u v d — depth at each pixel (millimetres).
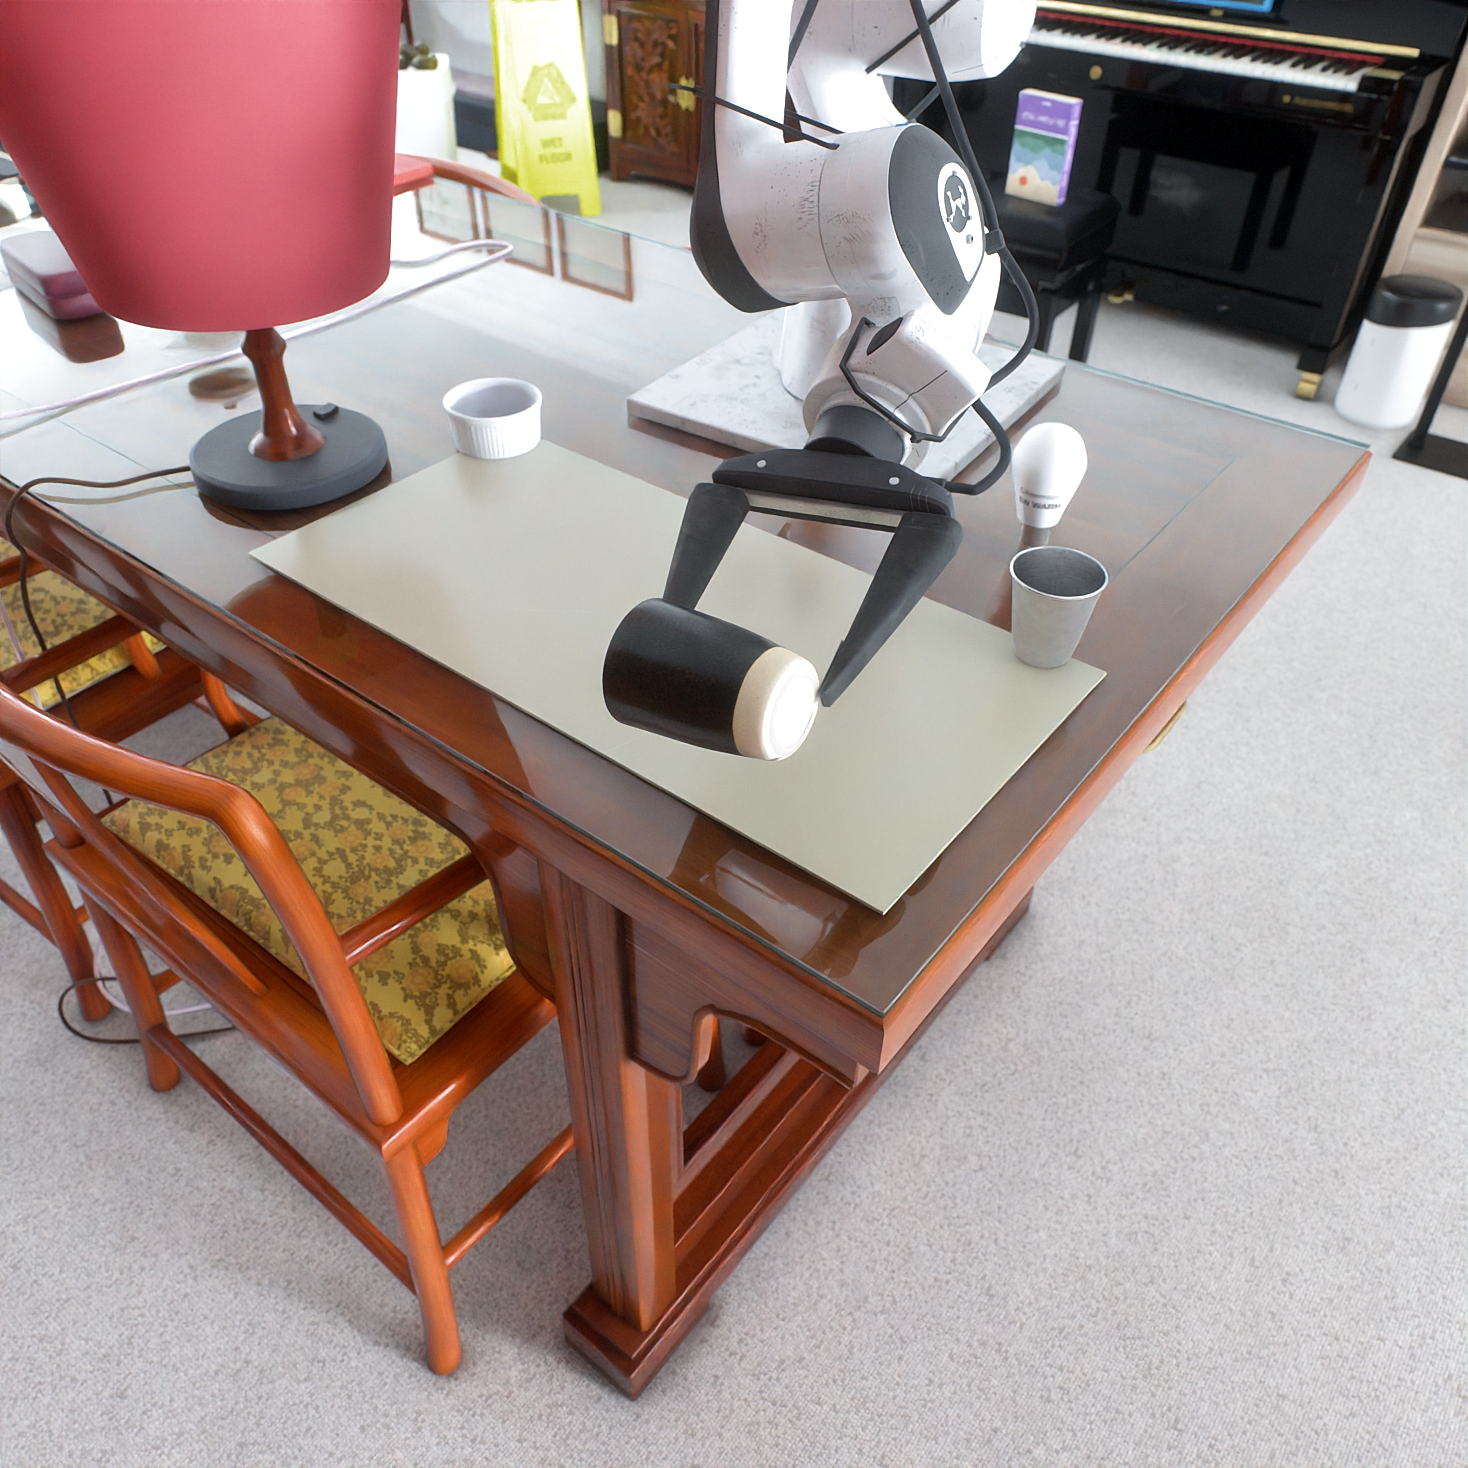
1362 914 1813
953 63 978
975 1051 1620
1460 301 2858
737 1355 1319
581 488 1081
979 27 947
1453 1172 1496
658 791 793
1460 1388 1305
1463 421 3077
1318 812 1980
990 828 770
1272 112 2871
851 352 756
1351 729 2143
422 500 1062
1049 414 1226
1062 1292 1376
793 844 745
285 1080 1575
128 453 1140
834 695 670
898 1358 1319
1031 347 792
